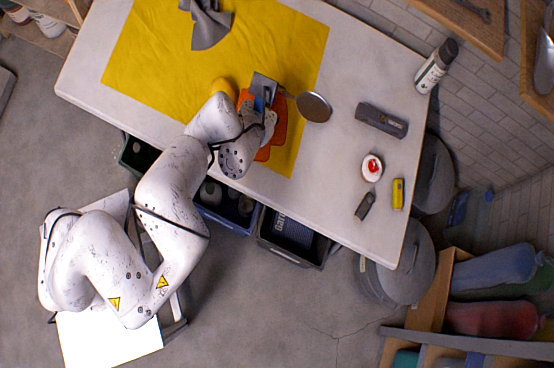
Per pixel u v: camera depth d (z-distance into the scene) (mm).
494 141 1386
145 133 1123
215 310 1734
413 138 1127
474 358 973
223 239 1801
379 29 1260
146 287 578
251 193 1097
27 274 1753
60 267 540
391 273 1411
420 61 1183
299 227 1726
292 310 1735
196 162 658
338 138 1124
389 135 1128
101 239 545
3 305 1717
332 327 1719
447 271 1430
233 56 1175
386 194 1090
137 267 577
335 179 1099
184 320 1618
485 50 739
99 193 1841
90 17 1206
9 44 2018
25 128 1909
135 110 1138
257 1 1217
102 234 547
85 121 1917
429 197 1474
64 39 1883
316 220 1074
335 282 1761
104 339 1020
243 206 1825
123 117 1133
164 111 1137
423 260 1415
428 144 1519
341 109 1143
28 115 1924
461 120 1408
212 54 1176
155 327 1030
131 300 561
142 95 1147
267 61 1172
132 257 575
